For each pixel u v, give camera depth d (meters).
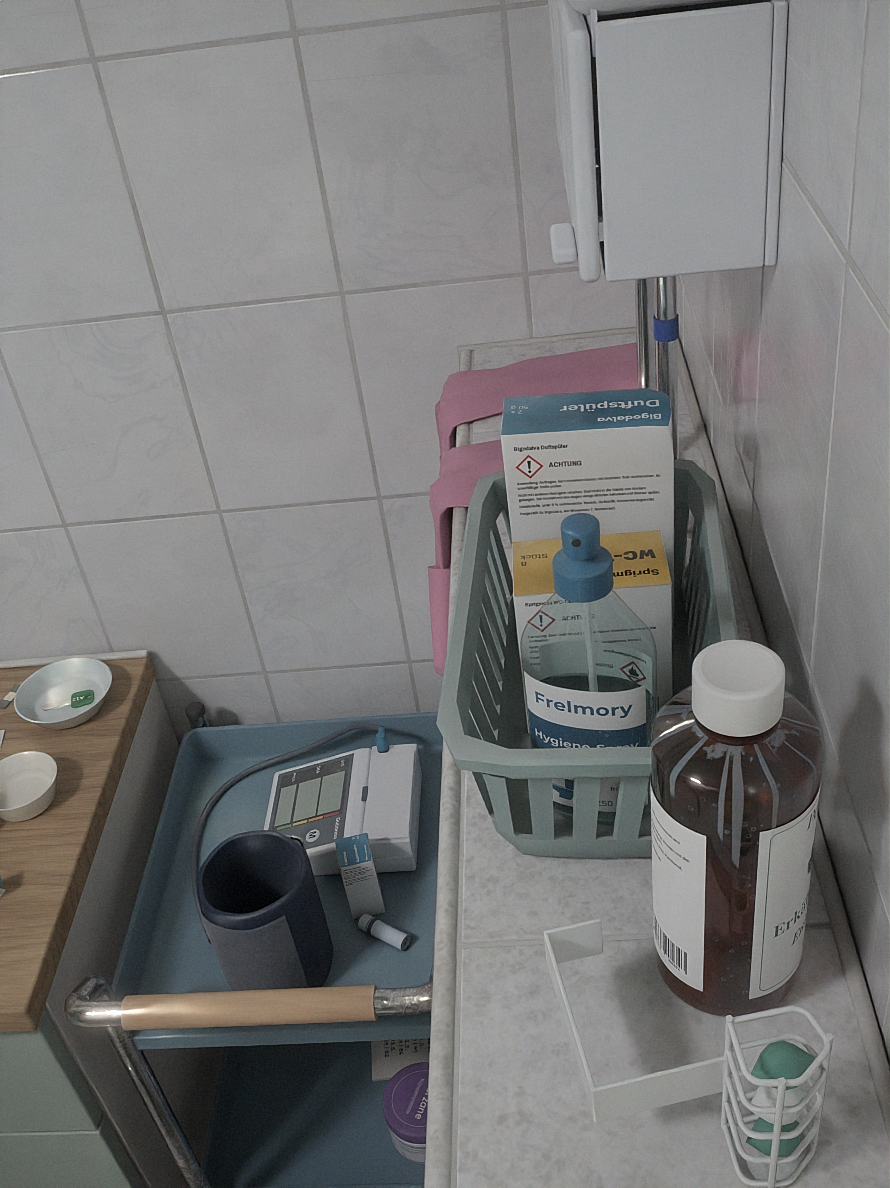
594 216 0.541
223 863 0.995
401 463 1.076
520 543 0.597
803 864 0.432
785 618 0.603
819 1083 0.398
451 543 0.784
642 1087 0.417
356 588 1.165
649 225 0.542
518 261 0.957
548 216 0.934
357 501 1.104
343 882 1.034
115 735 1.120
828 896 0.518
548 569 0.577
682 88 0.505
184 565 1.154
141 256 0.963
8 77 0.880
